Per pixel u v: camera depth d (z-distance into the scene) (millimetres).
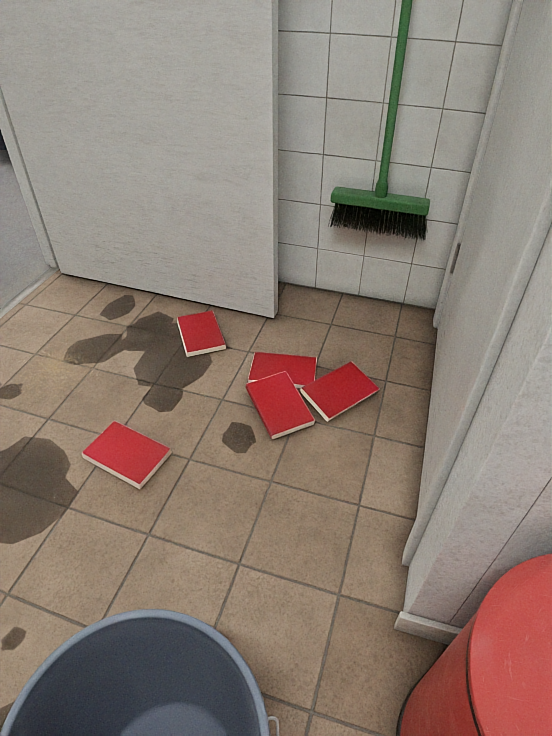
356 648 815
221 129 1164
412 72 1136
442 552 648
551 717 388
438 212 1341
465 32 1049
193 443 1150
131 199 1393
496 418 500
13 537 965
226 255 1408
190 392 1279
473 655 447
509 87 899
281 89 1255
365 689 767
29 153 1408
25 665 788
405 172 1298
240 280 1451
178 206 1354
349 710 745
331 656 806
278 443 1151
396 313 1537
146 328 1480
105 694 660
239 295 1491
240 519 1001
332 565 927
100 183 1393
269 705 751
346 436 1166
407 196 1296
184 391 1281
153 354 1390
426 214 1267
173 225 1403
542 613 455
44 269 1742
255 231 1322
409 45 1101
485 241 844
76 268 1664
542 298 422
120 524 992
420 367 1348
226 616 856
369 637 828
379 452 1130
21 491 1049
